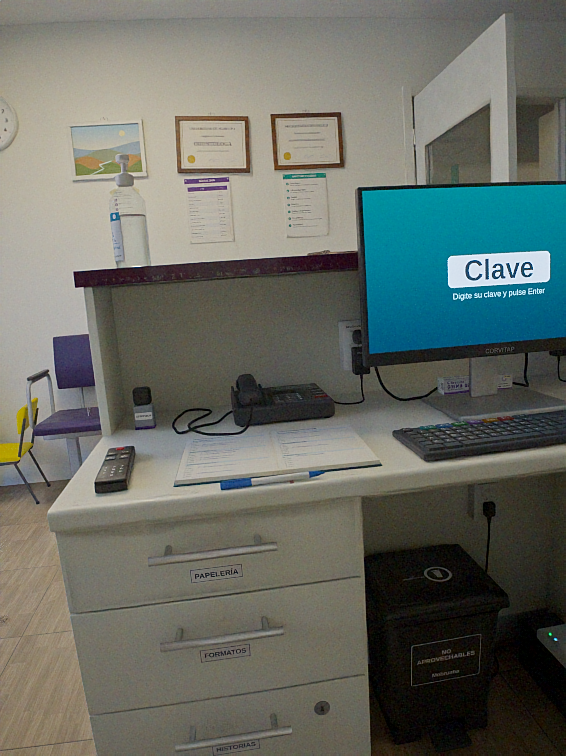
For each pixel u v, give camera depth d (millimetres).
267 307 1197
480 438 794
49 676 1416
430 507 1329
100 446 950
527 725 1150
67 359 2843
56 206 2783
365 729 805
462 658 1093
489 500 1309
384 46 2872
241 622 743
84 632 714
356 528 743
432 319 970
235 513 714
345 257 1002
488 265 968
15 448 2757
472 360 1058
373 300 949
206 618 735
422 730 1165
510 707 1206
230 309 1186
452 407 1005
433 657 1081
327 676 778
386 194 920
